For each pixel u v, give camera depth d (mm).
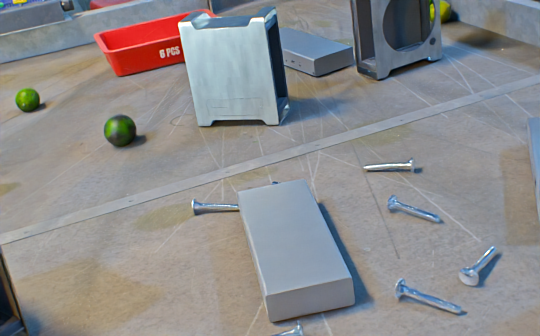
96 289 899
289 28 1633
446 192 984
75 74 1689
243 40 1207
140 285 893
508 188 971
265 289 783
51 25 1859
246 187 1079
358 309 793
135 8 1916
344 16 1795
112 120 1258
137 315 840
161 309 844
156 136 1298
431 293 800
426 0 1410
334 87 1385
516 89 1251
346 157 1119
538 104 1188
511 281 799
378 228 929
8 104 1567
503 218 910
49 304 886
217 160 1175
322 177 1072
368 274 846
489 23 1536
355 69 1455
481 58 1407
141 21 1932
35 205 1126
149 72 1626
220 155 1190
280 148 1181
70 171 1218
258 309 818
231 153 1191
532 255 835
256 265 830
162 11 1942
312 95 1365
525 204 931
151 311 843
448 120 1183
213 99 1271
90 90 1573
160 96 1478
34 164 1265
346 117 1252
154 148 1253
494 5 1505
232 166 1146
